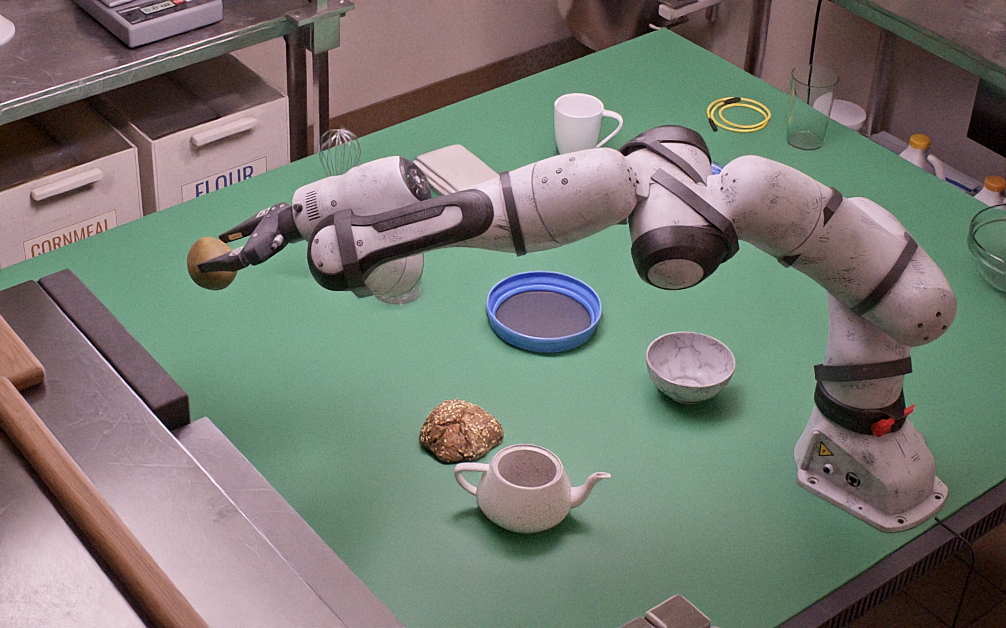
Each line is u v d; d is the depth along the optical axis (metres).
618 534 2.253
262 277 2.750
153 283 2.738
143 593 1.138
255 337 2.618
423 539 2.249
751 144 3.091
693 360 2.523
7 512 1.232
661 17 4.012
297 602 1.157
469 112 3.192
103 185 3.166
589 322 2.641
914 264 2.088
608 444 2.405
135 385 1.358
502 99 3.233
